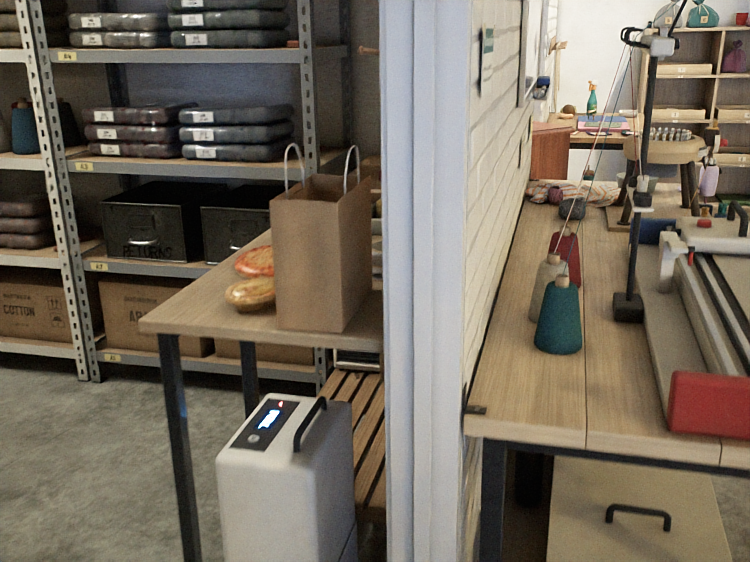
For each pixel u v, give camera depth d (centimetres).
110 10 296.1
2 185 336.2
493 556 136.1
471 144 116.8
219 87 296.0
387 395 126.5
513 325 161.2
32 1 254.4
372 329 135.1
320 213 127.6
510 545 178.2
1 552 206.7
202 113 260.9
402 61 107.2
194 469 242.2
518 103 205.3
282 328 135.8
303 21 234.0
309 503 152.6
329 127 290.2
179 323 139.6
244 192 304.8
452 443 125.7
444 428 125.1
